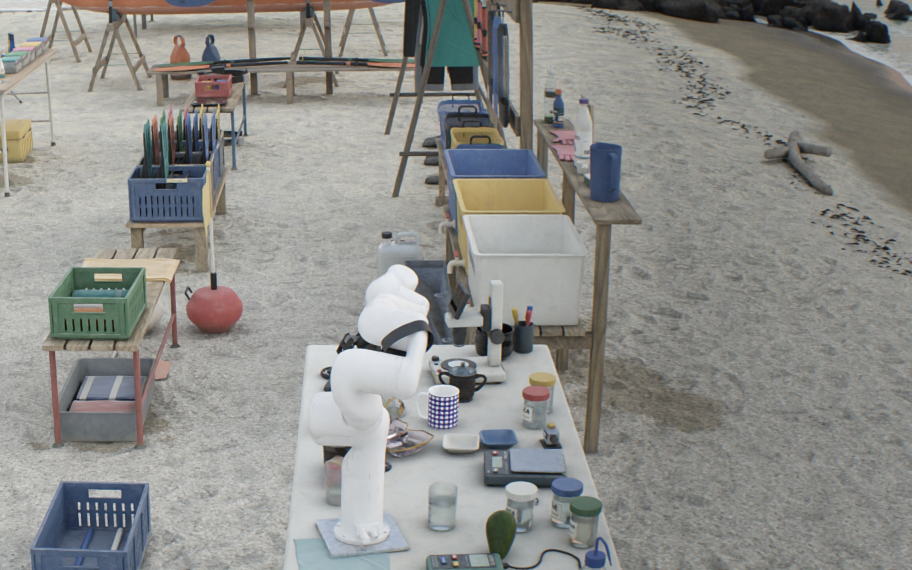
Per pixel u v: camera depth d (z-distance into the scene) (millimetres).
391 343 2881
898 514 4435
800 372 5745
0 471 5511
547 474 3359
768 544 4382
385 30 16268
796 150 9612
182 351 6626
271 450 5510
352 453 3149
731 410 5448
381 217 8581
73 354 6691
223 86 10126
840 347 5970
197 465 5434
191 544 4831
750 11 19363
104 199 9433
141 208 7714
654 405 5578
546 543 3103
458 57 8745
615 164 5036
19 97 13336
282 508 5031
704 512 4657
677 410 5506
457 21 8680
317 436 3062
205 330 6820
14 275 7949
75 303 5477
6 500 5264
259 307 7143
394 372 2827
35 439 5782
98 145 11059
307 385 4134
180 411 5950
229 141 10662
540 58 13949
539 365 4131
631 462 5101
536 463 3401
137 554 4654
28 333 7015
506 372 4102
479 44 8033
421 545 3159
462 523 3240
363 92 12556
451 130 7705
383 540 3178
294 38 15964
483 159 6701
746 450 5081
